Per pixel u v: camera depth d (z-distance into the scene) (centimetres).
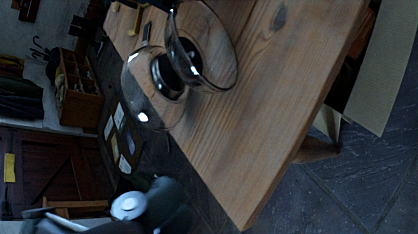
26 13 224.7
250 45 32.3
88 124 239.5
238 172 31.7
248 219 30.0
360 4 22.6
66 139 213.2
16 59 225.1
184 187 146.5
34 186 148.8
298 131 26.8
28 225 5.3
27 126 183.6
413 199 66.6
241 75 32.9
